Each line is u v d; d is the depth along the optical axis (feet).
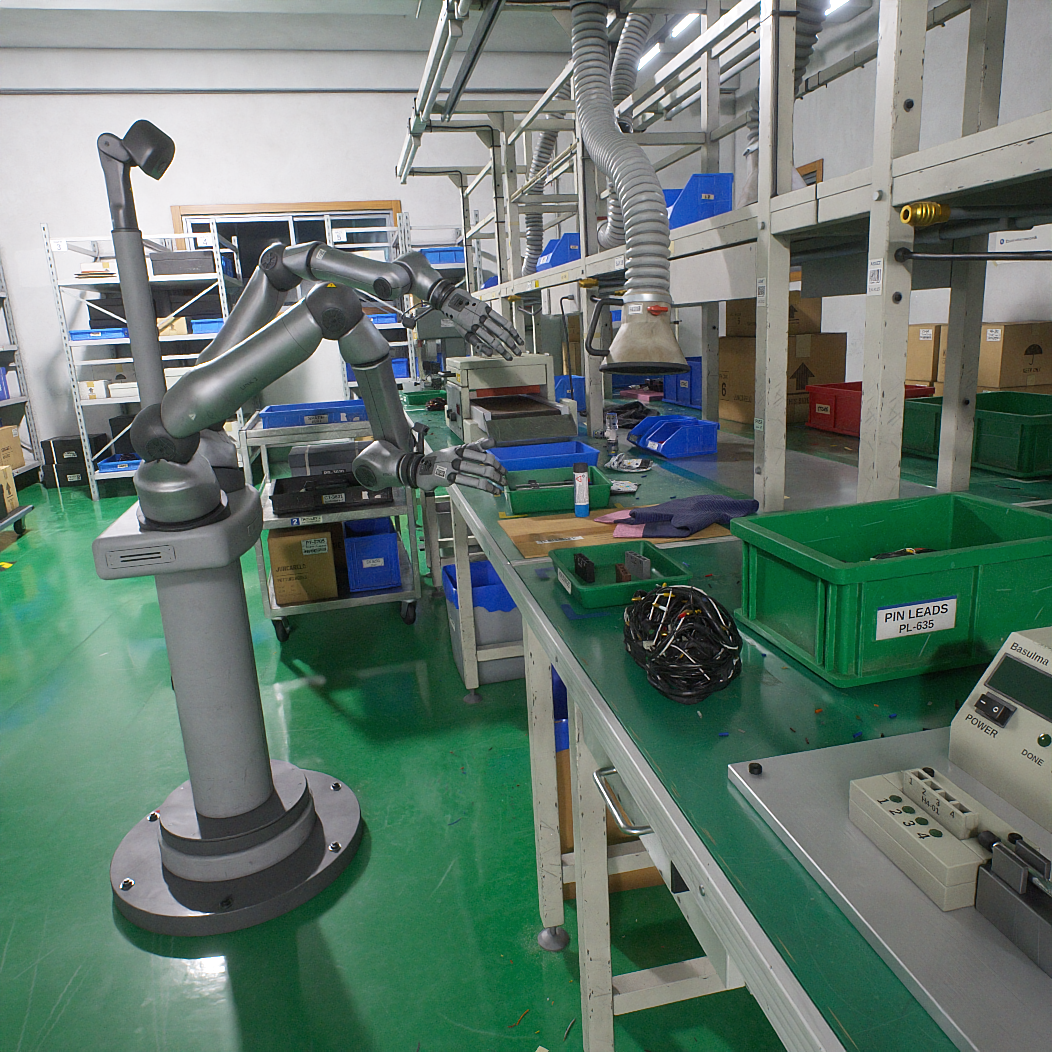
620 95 8.201
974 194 3.332
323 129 22.824
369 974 4.815
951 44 16.230
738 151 25.173
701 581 3.445
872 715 2.246
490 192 24.151
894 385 3.449
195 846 5.448
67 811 6.686
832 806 1.784
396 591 10.137
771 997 1.404
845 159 19.966
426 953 4.951
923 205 2.939
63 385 22.923
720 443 7.027
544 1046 4.271
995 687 1.852
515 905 5.316
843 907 1.513
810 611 2.519
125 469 20.243
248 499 5.442
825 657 2.428
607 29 6.005
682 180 25.267
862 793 1.673
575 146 7.458
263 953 5.025
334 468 11.149
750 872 1.648
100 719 8.301
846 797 1.814
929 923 1.434
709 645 2.418
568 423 6.695
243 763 5.639
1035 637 1.852
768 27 3.994
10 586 13.176
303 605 9.841
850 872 1.574
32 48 20.726
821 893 1.577
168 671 9.414
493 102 10.154
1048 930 1.297
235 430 20.533
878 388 3.446
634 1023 4.379
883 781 1.702
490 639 8.473
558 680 5.948
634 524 4.317
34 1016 4.648
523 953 4.908
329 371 24.354
